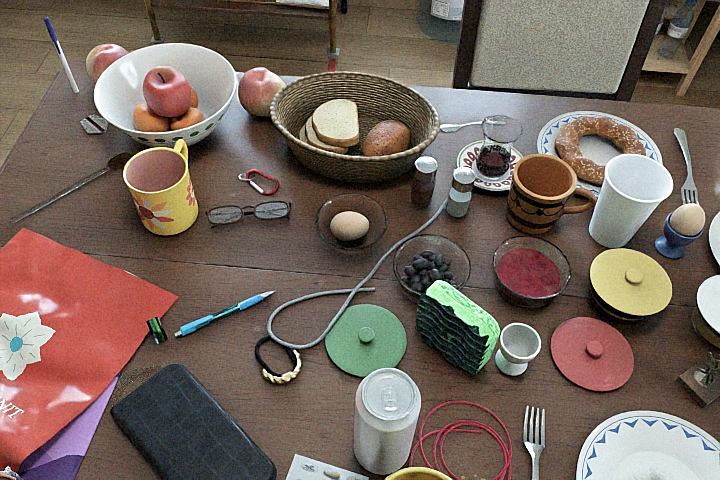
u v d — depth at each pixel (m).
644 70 2.422
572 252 0.936
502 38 1.314
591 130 1.055
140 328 0.839
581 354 0.825
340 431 0.765
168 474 0.707
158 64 1.080
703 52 2.182
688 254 0.939
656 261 0.930
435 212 0.977
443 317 0.765
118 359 0.810
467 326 0.748
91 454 0.741
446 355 0.826
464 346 0.772
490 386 0.805
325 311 0.866
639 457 0.749
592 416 0.784
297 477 0.730
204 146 1.052
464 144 1.069
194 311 0.861
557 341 0.838
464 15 1.292
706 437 0.751
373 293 0.885
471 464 0.744
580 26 1.288
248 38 2.486
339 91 1.073
